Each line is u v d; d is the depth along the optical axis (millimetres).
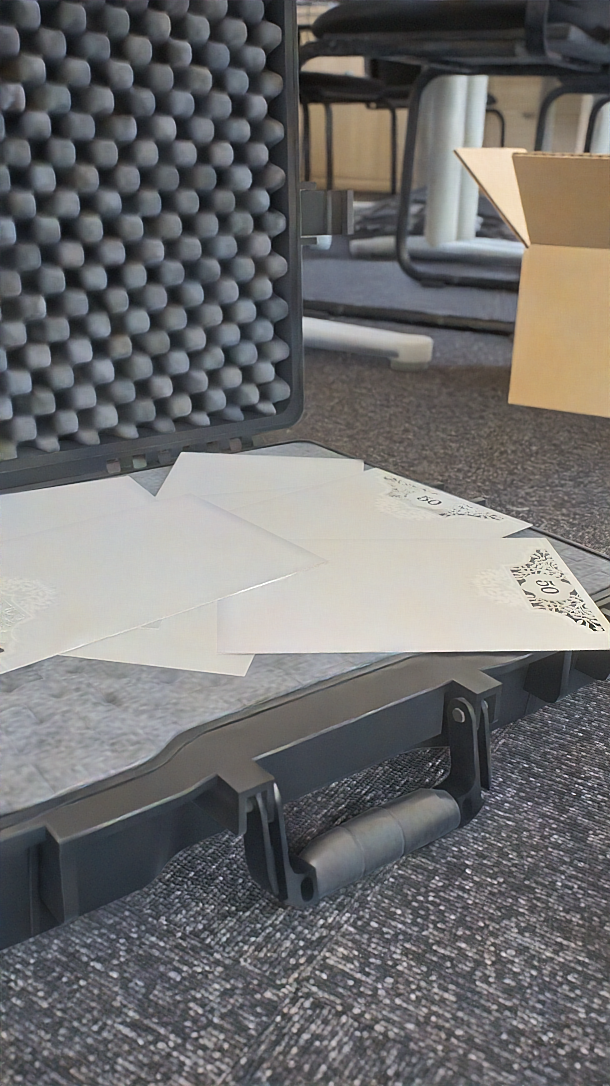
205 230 680
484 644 454
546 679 482
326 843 385
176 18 643
